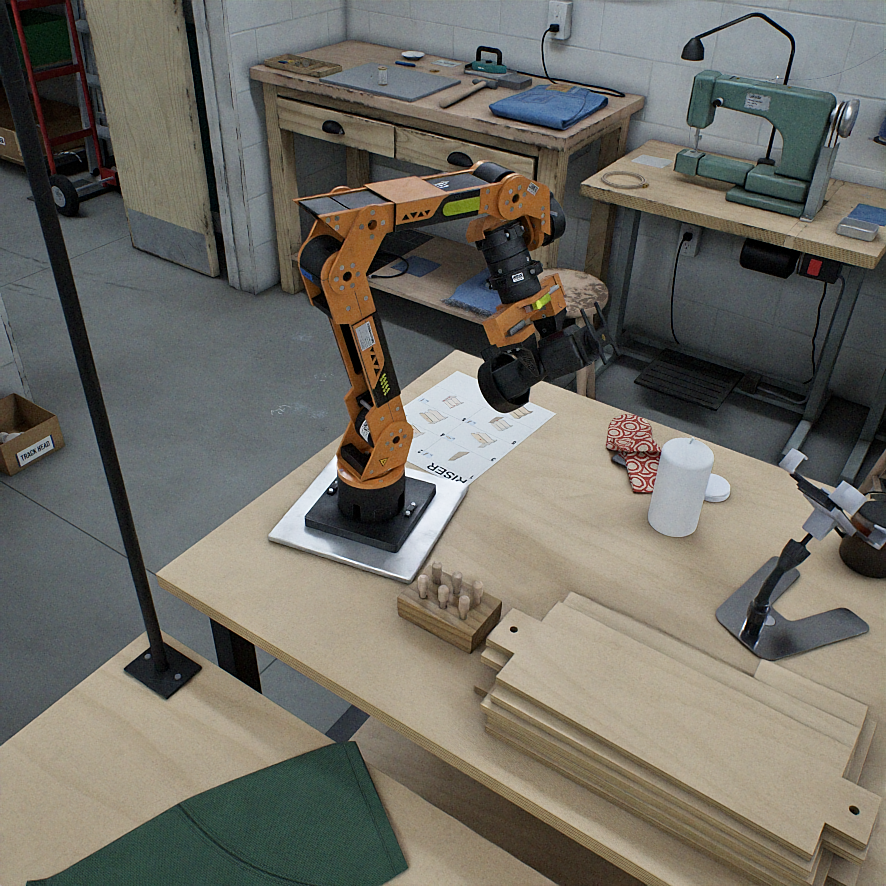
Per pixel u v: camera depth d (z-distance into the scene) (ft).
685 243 10.521
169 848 3.105
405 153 9.972
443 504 4.195
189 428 9.702
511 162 9.261
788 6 8.838
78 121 15.588
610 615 3.494
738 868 2.812
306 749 3.454
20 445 8.919
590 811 2.991
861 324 9.964
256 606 3.694
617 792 2.984
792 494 4.379
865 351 10.087
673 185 9.078
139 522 8.459
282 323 11.632
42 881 3.006
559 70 10.508
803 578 3.910
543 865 4.856
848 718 3.179
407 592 3.628
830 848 2.769
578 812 2.987
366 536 3.931
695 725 3.045
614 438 4.635
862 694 3.411
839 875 2.795
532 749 3.133
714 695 3.148
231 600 3.718
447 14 10.971
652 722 3.050
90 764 3.377
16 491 8.777
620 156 10.327
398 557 3.900
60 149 15.499
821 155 8.113
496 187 3.502
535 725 3.113
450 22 11.001
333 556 3.902
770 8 8.937
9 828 3.165
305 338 11.334
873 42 8.580
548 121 8.908
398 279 11.436
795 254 9.026
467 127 9.308
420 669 3.453
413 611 3.592
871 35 8.561
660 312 11.324
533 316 4.008
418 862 3.103
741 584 3.870
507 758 3.146
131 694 3.640
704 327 11.078
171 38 10.780
